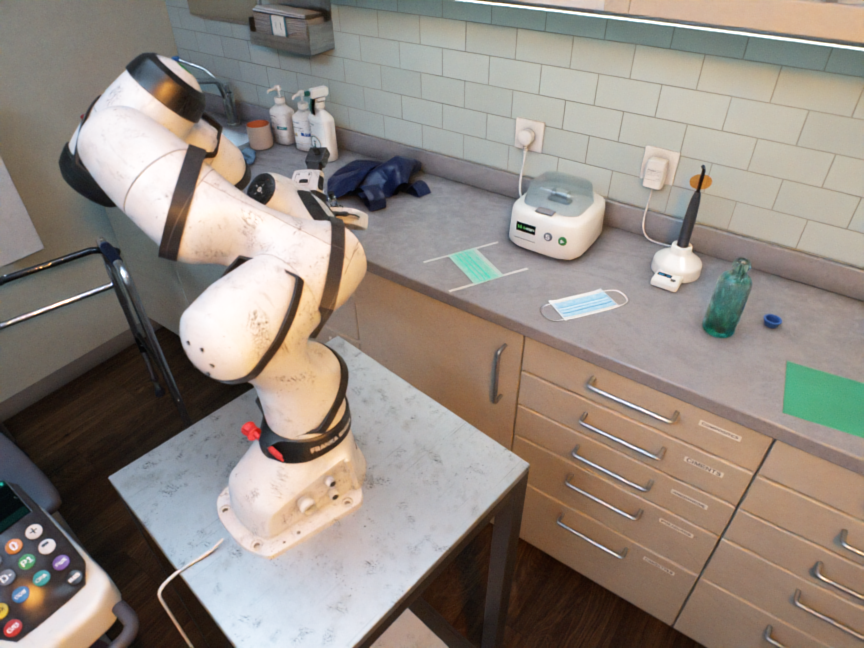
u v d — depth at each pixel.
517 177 1.609
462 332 1.344
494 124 1.583
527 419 1.367
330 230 0.699
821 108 1.127
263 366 0.609
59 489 1.939
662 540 1.307
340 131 1.922
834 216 1.211
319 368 0.706
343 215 1.215
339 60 1.788
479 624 1.582
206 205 0.630
